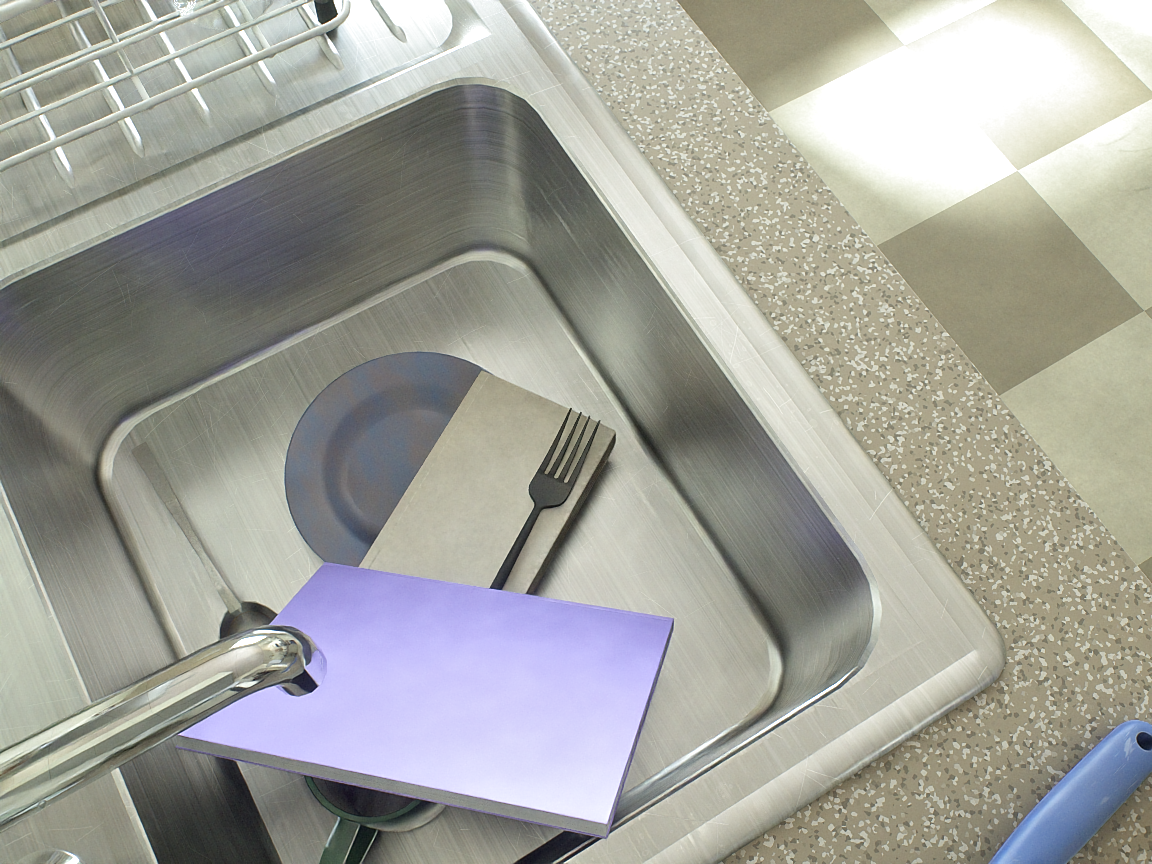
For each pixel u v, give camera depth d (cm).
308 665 38.9
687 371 66.4
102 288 67.8
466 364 79.0
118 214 65.3
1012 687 55.0
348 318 82.3
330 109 68.5
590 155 67.3
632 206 65.8
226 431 78.6
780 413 60.6
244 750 55.6
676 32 71.5
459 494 73.1
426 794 53.5
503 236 82.8
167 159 67.7
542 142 70.5
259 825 68.0
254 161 66.9
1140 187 177.2
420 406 78.7
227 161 66.9
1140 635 56.1
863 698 54.5
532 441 74.4
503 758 54.9
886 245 172.4
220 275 72.4
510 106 70.7
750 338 62.3
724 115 68.9
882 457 59.8
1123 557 57.7
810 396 60.8
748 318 62.7
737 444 64.7
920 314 63.4
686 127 68.5
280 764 55.3
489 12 71.7
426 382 78.6
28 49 70.9
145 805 53.8
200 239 68.9
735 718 71.0
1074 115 182.8
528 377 80.5
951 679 54.7
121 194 65.9
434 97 69.8
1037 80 185.6
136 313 71.1
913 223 174.1
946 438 60.3
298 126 67.9
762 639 73.0
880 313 63.4
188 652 72.3
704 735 70.5
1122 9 192.0
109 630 62.5
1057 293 169.3
